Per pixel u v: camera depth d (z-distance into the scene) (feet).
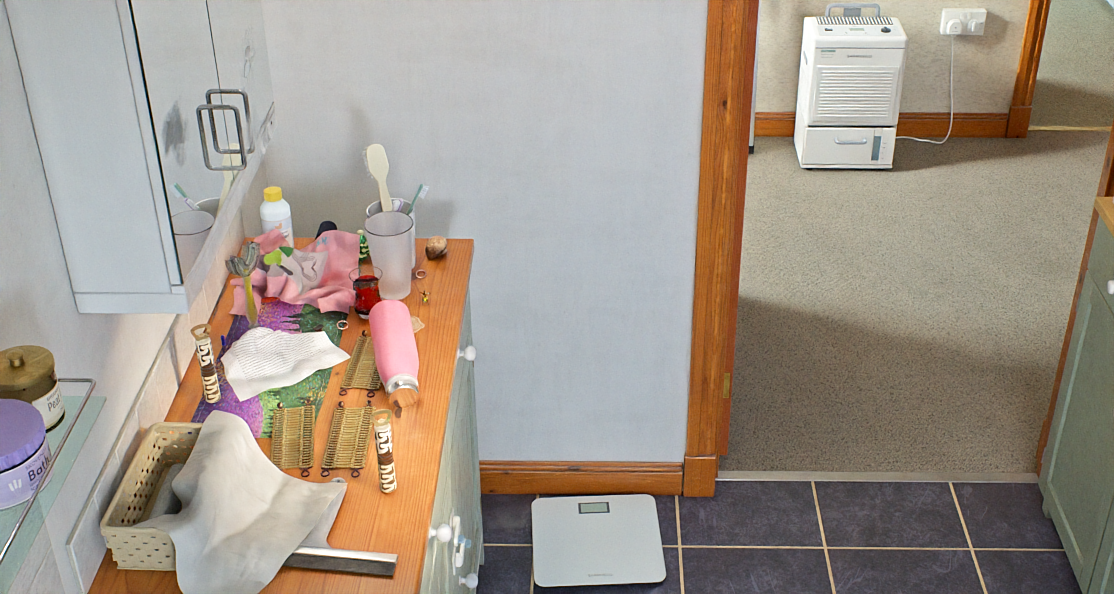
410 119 9.426
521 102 9.345
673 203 9.743
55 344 5.945
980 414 12.006
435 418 7.358
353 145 9.539
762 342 12.955
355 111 9.400
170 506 6.598
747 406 12.114
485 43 9.121
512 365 10.518
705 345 10.339
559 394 10.659
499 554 10.543
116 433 6.702
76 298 6.143
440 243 8.718
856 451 11.580
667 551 10.564
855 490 11.160
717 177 9.579
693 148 9.509
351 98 9.349
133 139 5.715
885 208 15.153
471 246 8.895
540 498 10.979
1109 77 18.155
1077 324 9.961
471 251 8.847
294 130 9.485
